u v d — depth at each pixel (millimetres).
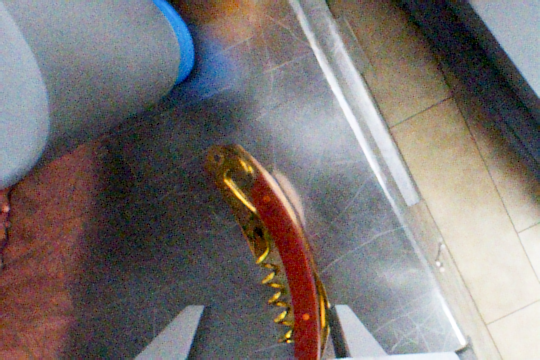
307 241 180
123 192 178
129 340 189
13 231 179
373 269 186
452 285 606
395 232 184
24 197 177
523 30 707
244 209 168
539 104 749
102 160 175
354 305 189
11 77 77
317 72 171
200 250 183
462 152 1050
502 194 1071
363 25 994
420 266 186
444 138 1043
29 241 180
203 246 183
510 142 852
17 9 74
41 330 187
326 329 183
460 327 194
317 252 184
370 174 179
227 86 171
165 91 143
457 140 1045
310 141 176
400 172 248
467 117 1036
